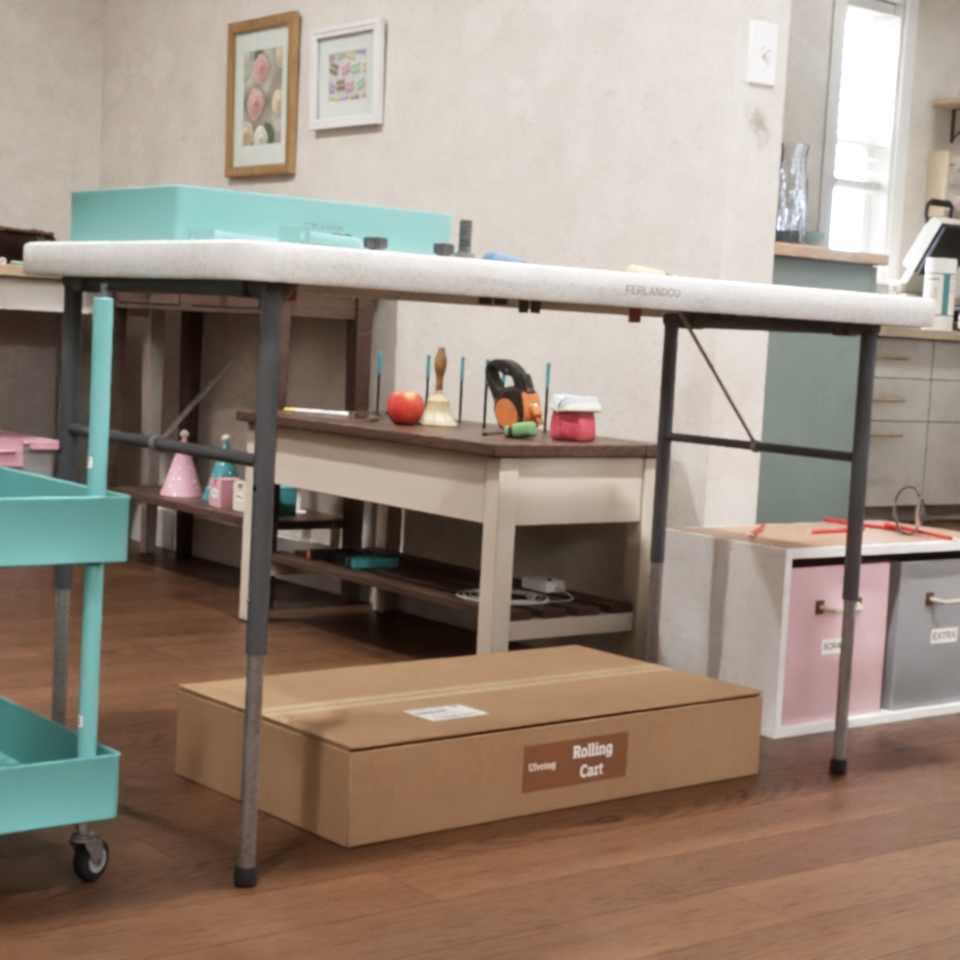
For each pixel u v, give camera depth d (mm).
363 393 4117
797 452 2811
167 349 4985
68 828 2240
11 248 4934
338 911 1977
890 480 6821
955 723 3181
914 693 3210
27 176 5169
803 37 6304
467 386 3907
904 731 3088
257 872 2054
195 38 4844
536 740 2409
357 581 3571
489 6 3836
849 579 2726
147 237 2252
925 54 7610
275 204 2274
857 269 3629
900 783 2712
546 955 1873
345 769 2216
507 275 2143
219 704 2444
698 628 3106
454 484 3253
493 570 3155
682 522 3384
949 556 3394
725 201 3290
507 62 3789
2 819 1929
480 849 2243
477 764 2344
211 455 2094
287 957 1827
